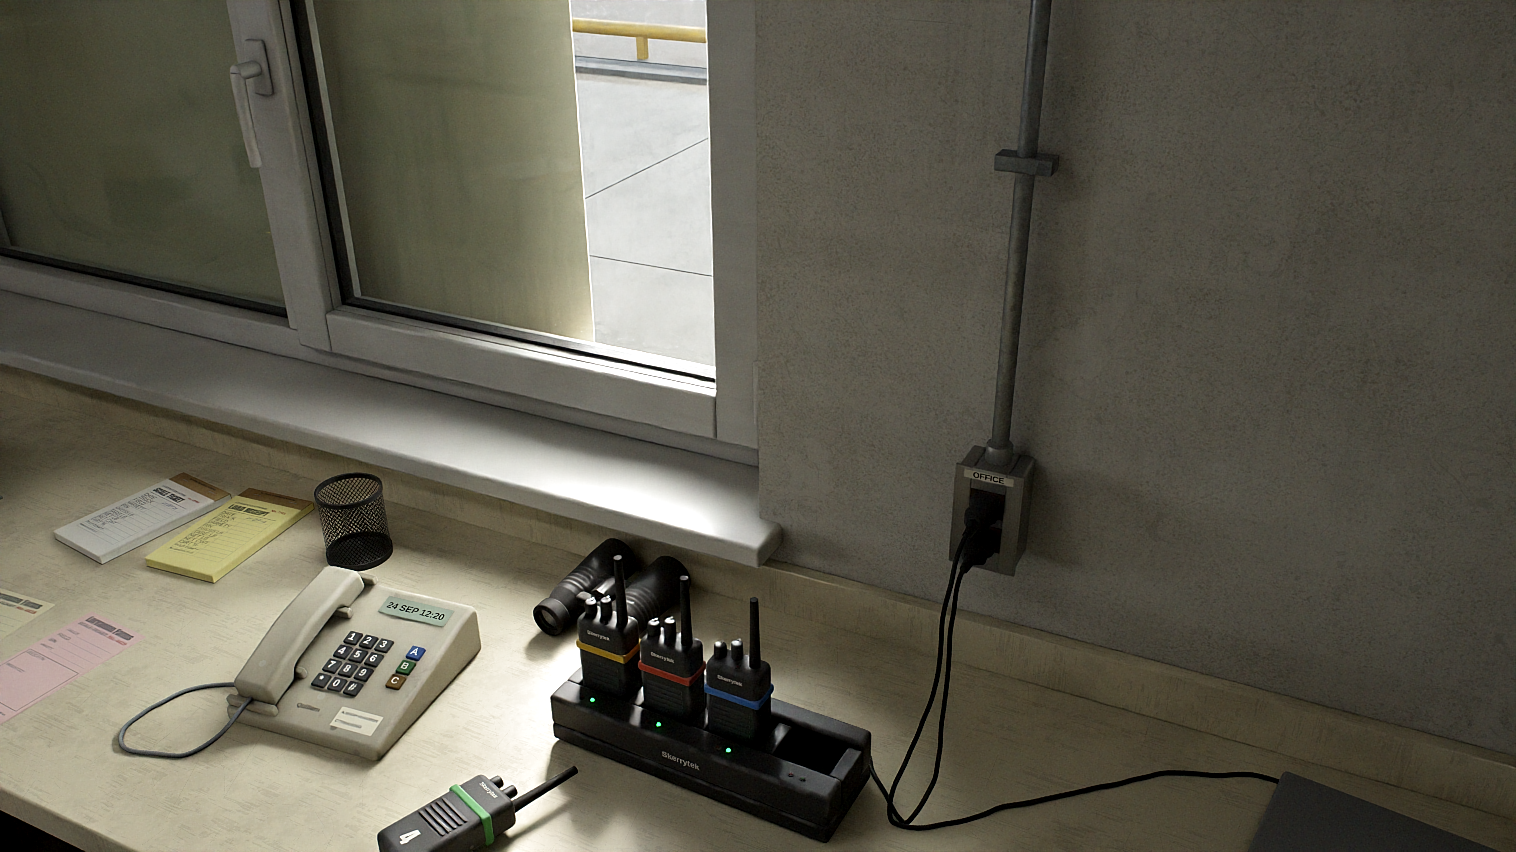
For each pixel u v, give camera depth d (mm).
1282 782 1180
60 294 2078
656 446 1626
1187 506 1218
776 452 1416
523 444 1635
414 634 1371
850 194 1239
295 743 1296
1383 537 1144
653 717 1234
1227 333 1130
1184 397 1173
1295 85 1020
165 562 1574
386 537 1629
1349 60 995
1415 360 1068
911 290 1254
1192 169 1084
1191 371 1160
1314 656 1225
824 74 1199
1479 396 1057
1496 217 995
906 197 1214
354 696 1312
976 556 1239
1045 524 1298
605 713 1241
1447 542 1120
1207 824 1183
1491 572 1114
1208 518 1214
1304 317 1094
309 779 1249
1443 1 950
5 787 1244
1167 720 1308
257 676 1304
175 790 1237
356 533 1637
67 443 1888
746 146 1363
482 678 1386
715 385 1554
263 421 1713
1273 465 1162
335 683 1324
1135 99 1080
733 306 1459
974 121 1152
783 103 1231
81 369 1860
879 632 1433
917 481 1347
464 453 1615
